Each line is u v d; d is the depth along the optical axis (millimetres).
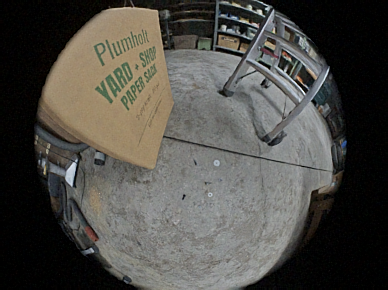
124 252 148
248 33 657
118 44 78
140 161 266
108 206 282
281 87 249
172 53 1172
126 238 210
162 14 551
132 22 59
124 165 387
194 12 568
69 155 292
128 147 204
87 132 87
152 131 334
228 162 390
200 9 497
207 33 1108
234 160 392
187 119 493
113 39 58
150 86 258
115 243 169
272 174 346
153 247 209
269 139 362
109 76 102
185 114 508
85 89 64
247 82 696
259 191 319
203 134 452
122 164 389
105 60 75
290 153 383
